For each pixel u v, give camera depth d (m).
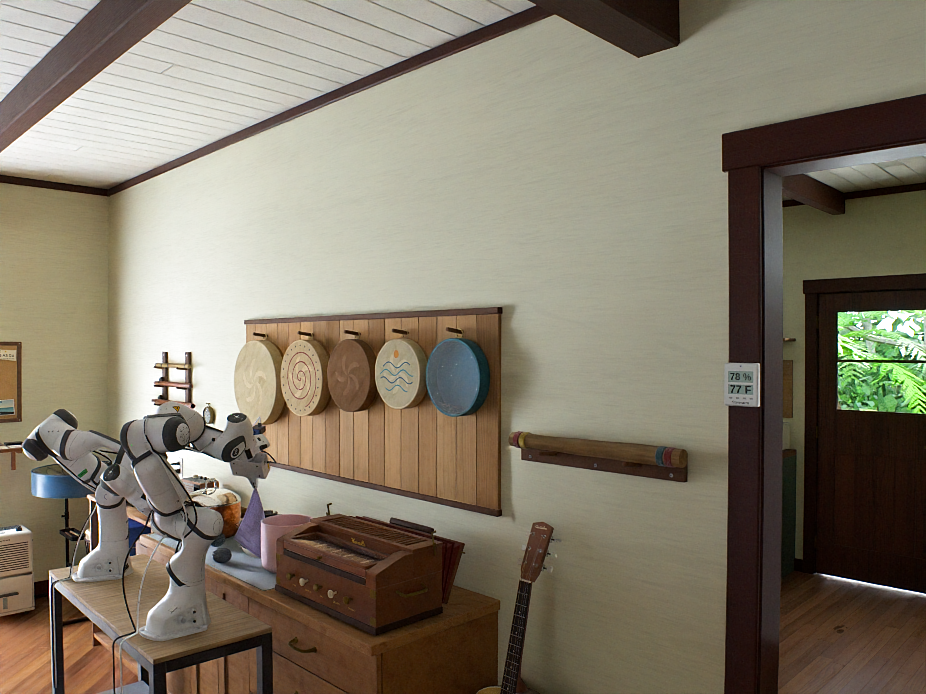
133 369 4.741
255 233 3.621
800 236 5.356
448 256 2.647
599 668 2.180
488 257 2.508
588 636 2.210
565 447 2.189
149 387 4.552
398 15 2.419
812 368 5.280
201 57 2.763
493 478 2.464
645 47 2.016
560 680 2.283
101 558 2.814
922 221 4.781
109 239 5.069
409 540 2.335
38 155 4.139
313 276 3.257
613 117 2.153
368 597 2.151
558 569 2.292
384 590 2.151
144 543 3.231
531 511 2.370
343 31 2.542
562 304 2.285
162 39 2.586
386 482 2.864
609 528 2.160
